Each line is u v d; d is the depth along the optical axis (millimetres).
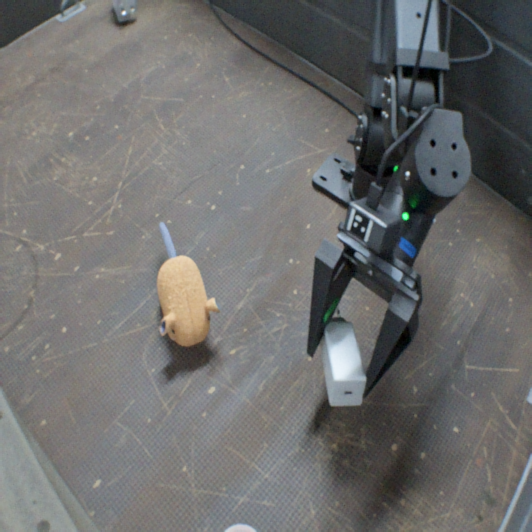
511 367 714
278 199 866
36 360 668
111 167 884
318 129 976
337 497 601
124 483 589
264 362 697
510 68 802
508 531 543
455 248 835
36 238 785
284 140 951
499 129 865
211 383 674
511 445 646
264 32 1154
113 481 589
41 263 759
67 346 685
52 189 847
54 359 672
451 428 658
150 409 646
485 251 836
